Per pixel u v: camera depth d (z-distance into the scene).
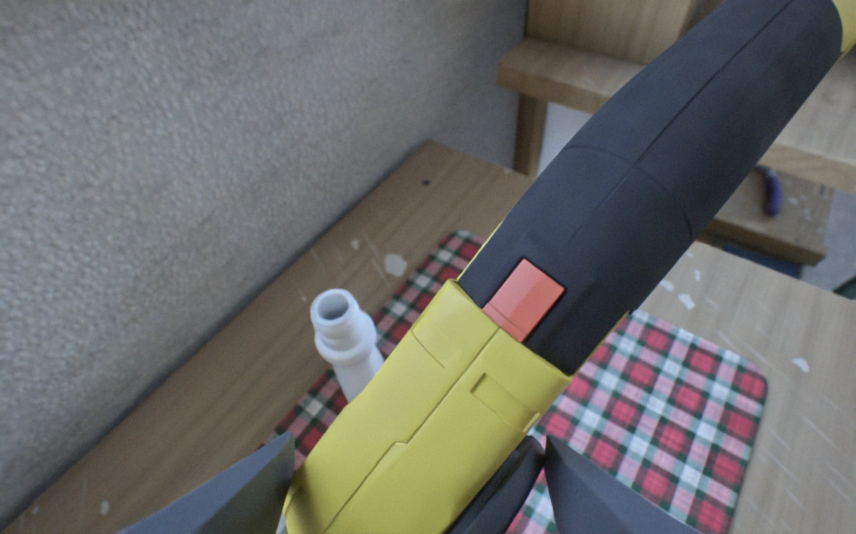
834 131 0.372
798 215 1.099
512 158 0.762
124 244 0.280
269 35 0.301
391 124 0.450
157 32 0.245
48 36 0.209
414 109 0.471
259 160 0.336
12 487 0.286
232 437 0.307
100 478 0.295
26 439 0.281
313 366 0.336
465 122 0.573
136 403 0.338
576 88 0.438
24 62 0.206
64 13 0.210
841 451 0.280
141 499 0.286
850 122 0.378
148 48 0.245
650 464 0.279
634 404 0.303
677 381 0.310
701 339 0.328
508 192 0.436
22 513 0.285
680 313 0.345
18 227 0.231
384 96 0.423
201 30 0.264
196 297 0.342
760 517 0.261
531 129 0.699
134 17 0.234
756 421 0.291
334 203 0.429
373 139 0.436
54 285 0.256
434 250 0.394
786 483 0.271
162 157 0.276
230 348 0.349
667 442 0.287
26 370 0.263
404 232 0.412
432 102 0.493
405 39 0.413
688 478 0.273
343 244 0.408
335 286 0.380
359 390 0.263
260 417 0.314
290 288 0.381
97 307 0.282
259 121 0.322
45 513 0.284
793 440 0.286
